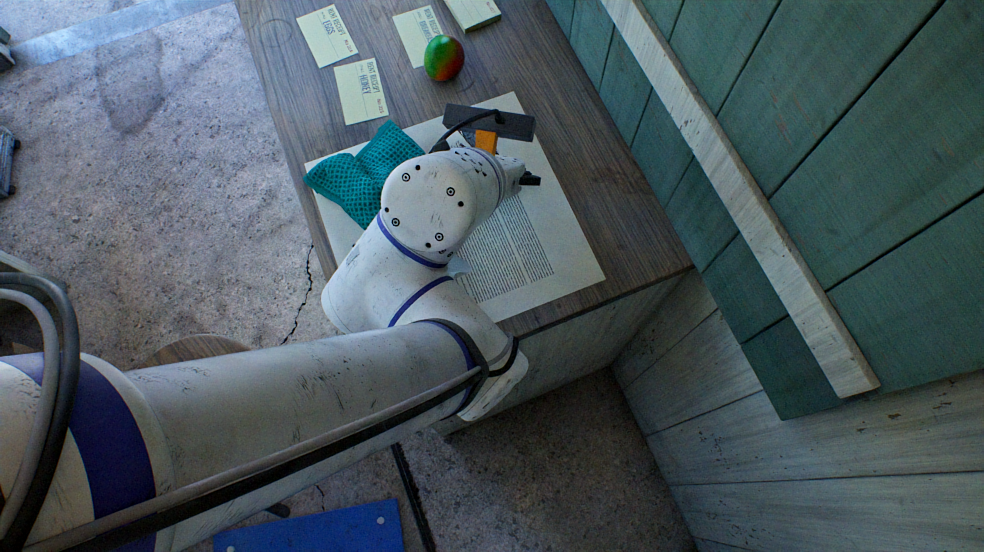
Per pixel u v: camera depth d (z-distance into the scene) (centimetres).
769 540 113.9
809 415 83.7
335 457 40.0
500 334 69.0
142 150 210.0
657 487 171.1
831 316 65.4
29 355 26.3
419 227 63.6
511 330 92.8
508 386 68.2
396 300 68.5
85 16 230.9
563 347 123.0
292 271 194.2
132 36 227.2
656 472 172.5
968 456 57.9
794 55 57.3
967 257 47.3
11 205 203.1
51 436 21.8
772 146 65.7
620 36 90.2
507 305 94.1
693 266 97.5
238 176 206.2
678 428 141.8
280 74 109.4
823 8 51.8
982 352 49.2
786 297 71.9
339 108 106.7
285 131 105.2
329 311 72.4
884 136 50.7
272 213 201.3
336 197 99.1
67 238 198.7
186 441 28.9
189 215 201.3
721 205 80.8
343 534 166.4
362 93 107.6
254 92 217.9
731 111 70.6
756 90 64.7
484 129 83.1
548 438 176.0
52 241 198.4
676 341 122.1
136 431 25.4
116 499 23.6
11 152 207.2
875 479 74.1
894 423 66.8
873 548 80.2
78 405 24.2
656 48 79.0
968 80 41.8
